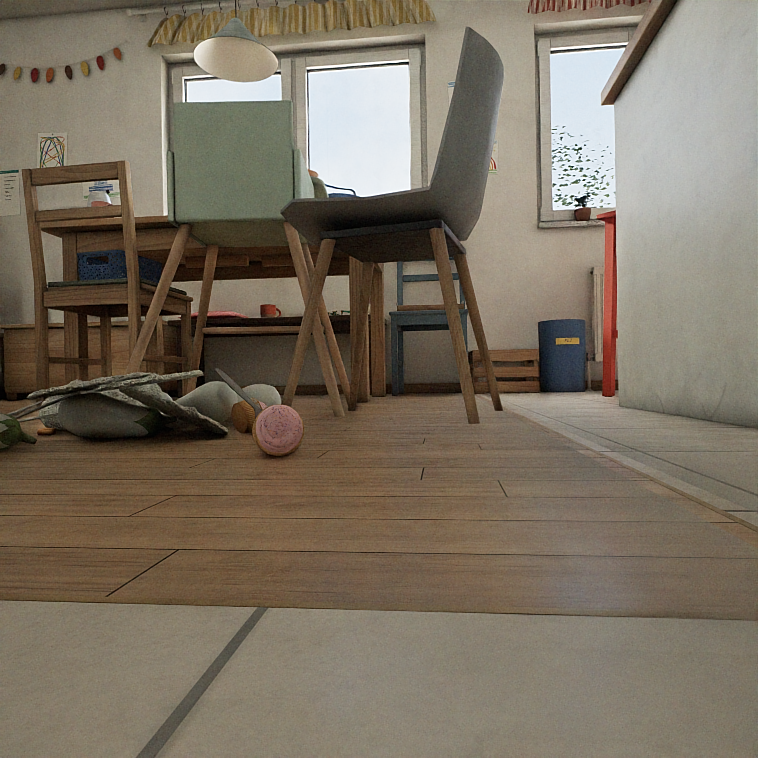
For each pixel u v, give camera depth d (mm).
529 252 3411
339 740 141
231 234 1658
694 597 228
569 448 702
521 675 171
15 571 274
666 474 508
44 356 2068
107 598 237
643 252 1407
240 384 3609
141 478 535
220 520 368
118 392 1108
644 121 1386
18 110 3761
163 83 3685
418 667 176
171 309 2247
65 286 2099
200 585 251
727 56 984
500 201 3428
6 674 176
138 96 3671
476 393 3119
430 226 1195
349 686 166
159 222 2223
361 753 136
